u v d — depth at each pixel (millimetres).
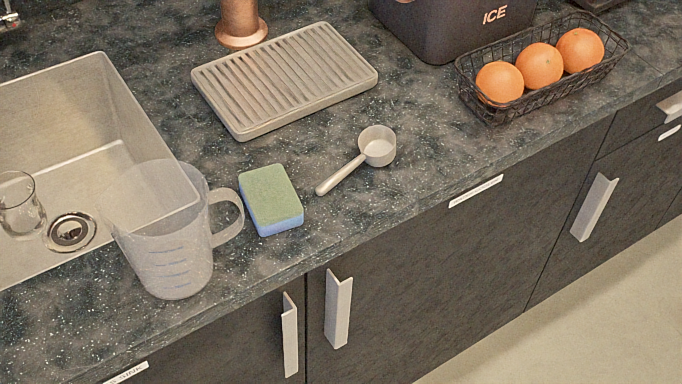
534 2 1227
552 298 1970
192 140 1074
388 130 1046
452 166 1060
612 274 2027
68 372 833
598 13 1312
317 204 1005
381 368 1484
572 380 1818
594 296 1979
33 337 860
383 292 1220
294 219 961
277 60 1161
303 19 1269
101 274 919
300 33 1207
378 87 1163
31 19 1240
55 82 1184
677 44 1263
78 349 852
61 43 1203
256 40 1212
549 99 1160
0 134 1189
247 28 1197
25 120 1198
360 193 1020
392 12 1222
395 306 1294
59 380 827
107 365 852
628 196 1636
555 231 1513
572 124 1136
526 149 1103
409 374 1621
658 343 1893
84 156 1309
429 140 1092
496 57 1222
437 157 1070
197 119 1102
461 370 1824
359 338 1301
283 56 1168
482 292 1516
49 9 1252
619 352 1872
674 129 1495
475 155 1075
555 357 1857
